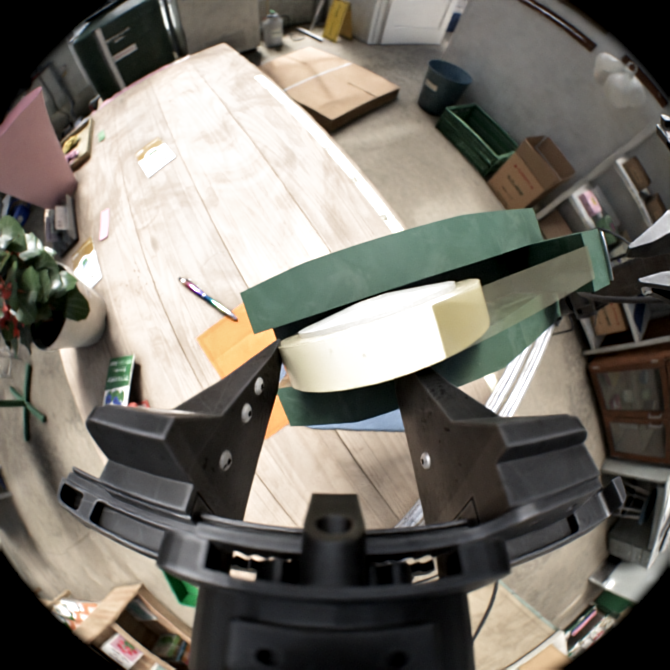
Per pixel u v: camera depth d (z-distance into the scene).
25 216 1.089
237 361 0.448
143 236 0.462
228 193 0.491
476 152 1.387
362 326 0.095
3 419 0.889
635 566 0.700
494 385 0.486
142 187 0.476
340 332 0.099
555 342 1.358
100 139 0.485
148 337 0.438
